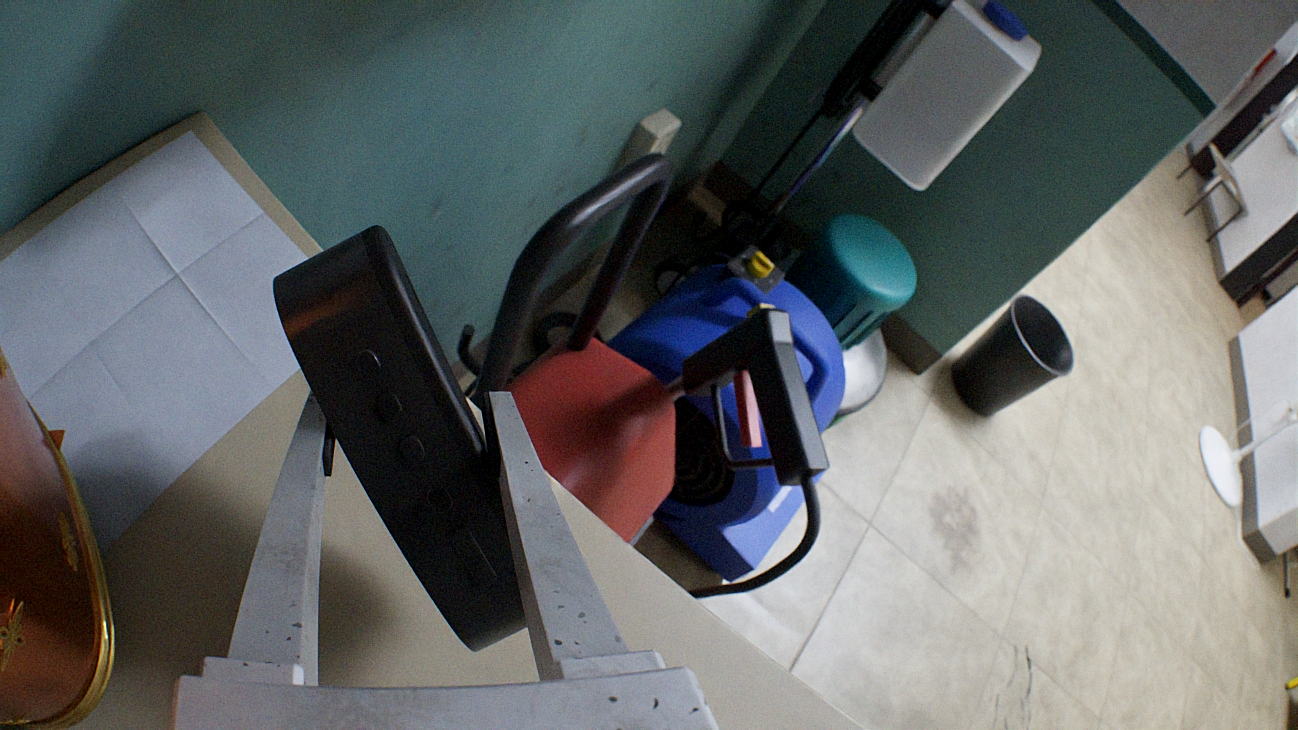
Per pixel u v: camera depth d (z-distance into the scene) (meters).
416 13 0.453
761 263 1.163
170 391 0.250
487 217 0.857
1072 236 1.419
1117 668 1.597
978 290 1.619
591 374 0.776
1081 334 2.422
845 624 1.340
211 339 0.272
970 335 2.058
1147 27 1.086
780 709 0.300
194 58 0.300
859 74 1.164
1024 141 1.368
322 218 0.542
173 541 0.221
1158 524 2.042
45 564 0.125
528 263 0.489
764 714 0.296
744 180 1.797
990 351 1.763
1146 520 2.017
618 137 1.045
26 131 0.214
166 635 0.200
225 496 0.242
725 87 1.323
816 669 1.258
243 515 0.243
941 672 1.367
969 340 2.042
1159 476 2.199
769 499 1.101
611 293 0.722
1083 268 2.749
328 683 0.224
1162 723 1.559
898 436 1.689
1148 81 1.144
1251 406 2.818
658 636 0.298
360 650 0.238
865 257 1.372
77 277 0.247
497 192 0.827
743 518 1.140
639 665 0.122
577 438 0.714
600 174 1.108
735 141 1.746
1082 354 2.346
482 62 0.583
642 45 0.848
